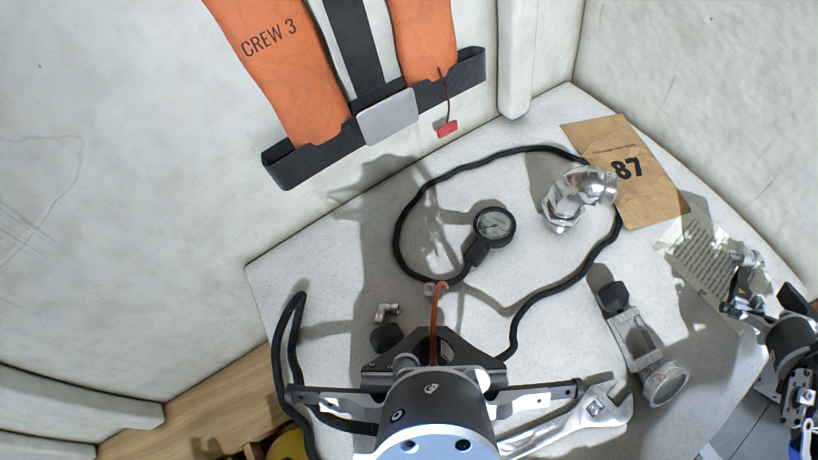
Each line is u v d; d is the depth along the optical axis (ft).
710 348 1.075
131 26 0.666
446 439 0.364
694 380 1.032
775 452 2.425
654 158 1.578
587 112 1.820
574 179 1.192
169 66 0.821
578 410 1.051
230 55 0.919
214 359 2.103
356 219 1.673
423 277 1.422
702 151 1.427
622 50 1.538
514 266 1.416
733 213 1.340
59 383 1.276
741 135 1.169
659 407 1.018
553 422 1.055
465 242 1.513
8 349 0.943
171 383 2.003
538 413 1.106
